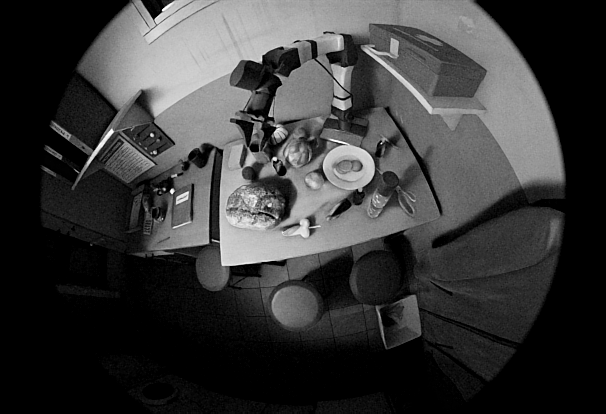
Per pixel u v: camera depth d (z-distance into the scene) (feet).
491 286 0.589
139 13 0.501
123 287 4.894
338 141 2.473
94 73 0.710
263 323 3.786
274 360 3.284
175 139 2.521
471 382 0.401
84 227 1.588
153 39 0.874
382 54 1.062
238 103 2.300
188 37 1.096
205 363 3.314
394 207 1.997
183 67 1.442
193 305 4.216
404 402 1.638
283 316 2.552
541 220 0.269
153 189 2.897
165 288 4.578
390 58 1.051
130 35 0.663
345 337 3.321
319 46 1.123
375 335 3.181
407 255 3.384
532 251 0.302
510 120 0.548
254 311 3.958
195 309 4.155
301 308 2.567
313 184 2.205
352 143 2.413
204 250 3.284
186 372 3.118
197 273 3.106
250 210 2.006
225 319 3.942
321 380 2.838
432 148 1.852
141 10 0.484
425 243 2.523
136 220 2.751
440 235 2.025
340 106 2.020
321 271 4.131
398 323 3.010
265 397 2.690
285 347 3.430
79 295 2.243
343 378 2.770
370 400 2.005
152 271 4.939
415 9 0.800
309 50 1.102
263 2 0.976
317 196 2.240
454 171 1.510
